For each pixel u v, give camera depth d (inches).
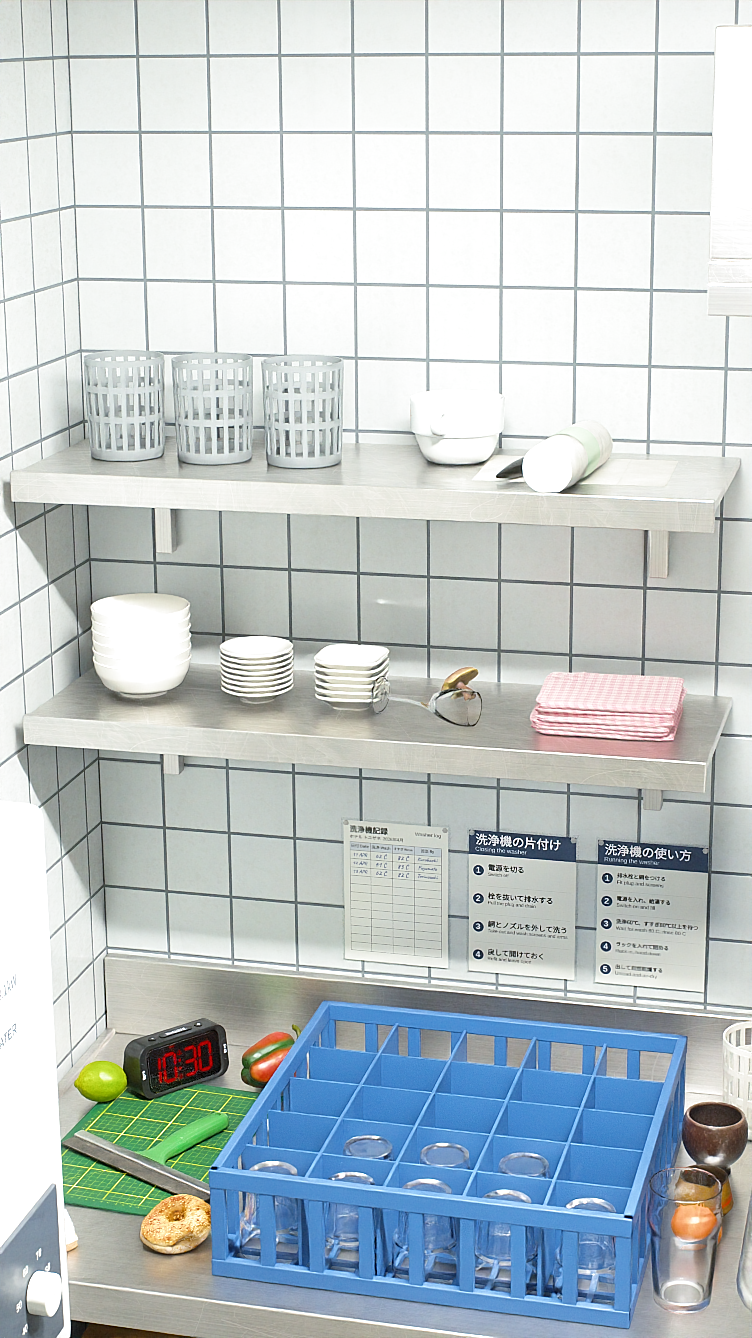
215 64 117.82
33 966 85.18
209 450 118.57
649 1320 103.58
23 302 116.05
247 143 118.50
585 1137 113.81
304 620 124.74
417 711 117.67
